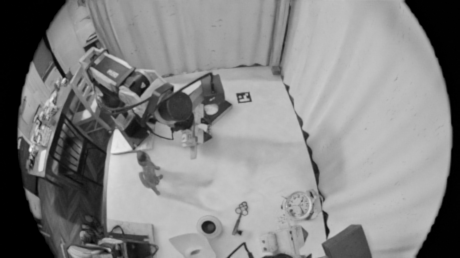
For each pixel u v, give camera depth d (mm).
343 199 434
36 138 839
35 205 892
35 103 2044
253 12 642
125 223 521
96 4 363
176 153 689
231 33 733
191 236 514
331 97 508
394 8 121
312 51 527
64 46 1790
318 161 642
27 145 1034
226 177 643
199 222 509
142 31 623
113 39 608
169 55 795
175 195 607
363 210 346
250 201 599
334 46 404
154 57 788
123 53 687
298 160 670
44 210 1069
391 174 246
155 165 612
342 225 442
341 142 480
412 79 165
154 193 608
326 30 401
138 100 314
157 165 663
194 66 903
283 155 682
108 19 491
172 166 663
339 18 328
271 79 883
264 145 703
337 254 123
